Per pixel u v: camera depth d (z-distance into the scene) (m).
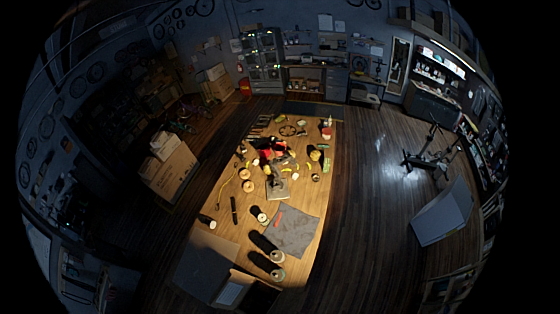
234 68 3.956
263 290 0.667
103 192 2.122
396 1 0.882
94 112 2.391
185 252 0.886
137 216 2.127
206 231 0.982
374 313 0.700
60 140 1.462
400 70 2.104
